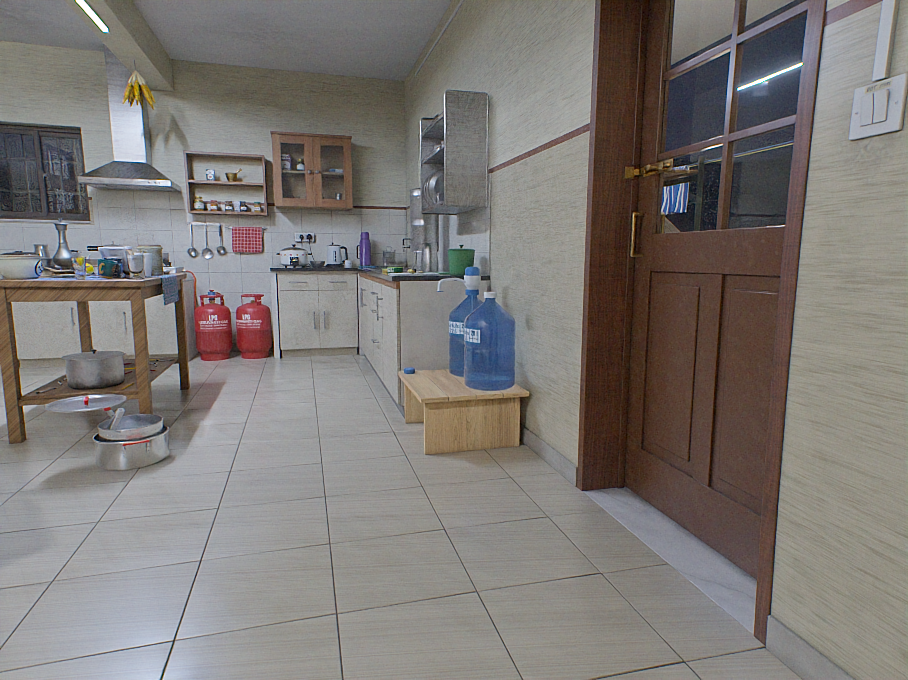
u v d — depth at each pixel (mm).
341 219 6057
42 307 5007
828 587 1321
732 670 1415
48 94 5278
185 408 3765
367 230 6141
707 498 1981
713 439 1954
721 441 1909
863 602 1243
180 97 5537
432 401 2809
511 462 2787
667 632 1549
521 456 2871
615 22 2196
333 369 5045
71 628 1574
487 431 2959
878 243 1178
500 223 3328
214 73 5581
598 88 2215
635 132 2267
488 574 1814
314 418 3532
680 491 2120
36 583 1790
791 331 1381
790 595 1423
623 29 2208
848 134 1234
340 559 1903
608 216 2301
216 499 2369
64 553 1960
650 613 1628
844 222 1247
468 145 3430
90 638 1532
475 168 3460
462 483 2529
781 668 1427
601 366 2388
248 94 5680
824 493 1318
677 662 1439
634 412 2391
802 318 1354
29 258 3039
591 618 1602
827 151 1281
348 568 1849
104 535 2080
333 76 5853
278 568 1850
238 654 1461
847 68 1234
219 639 1518
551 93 2614
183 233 5696
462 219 4068
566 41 2458
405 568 1847
